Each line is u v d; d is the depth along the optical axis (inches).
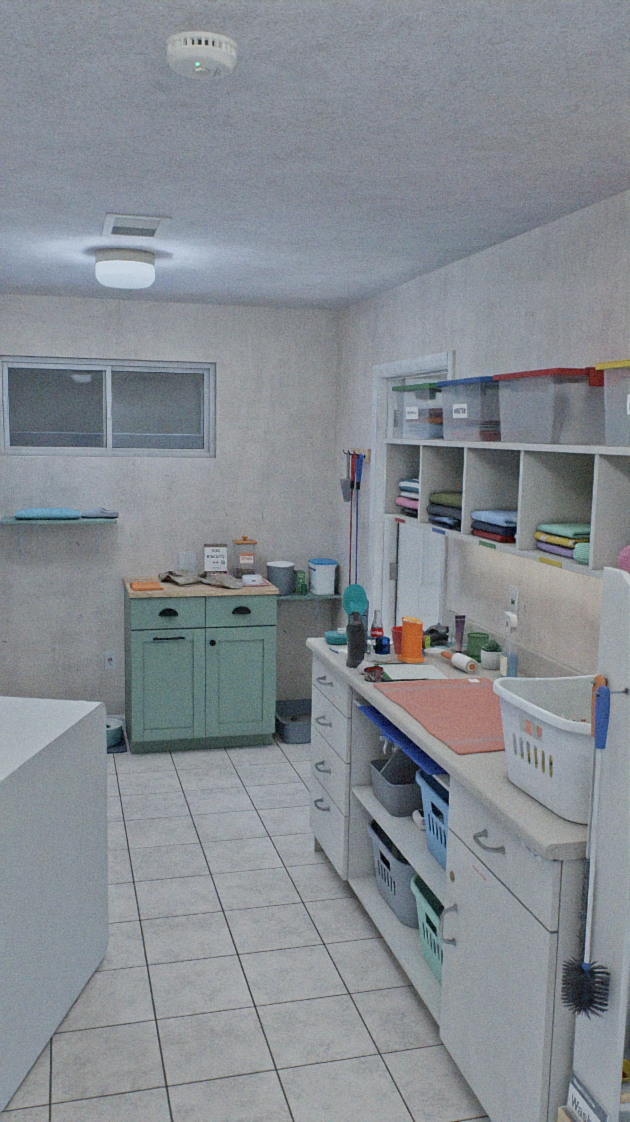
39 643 213.57
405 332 177.22
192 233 135.80
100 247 147.64
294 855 156.67
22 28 66.77
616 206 109.65
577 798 81.35
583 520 109.63
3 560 209.14
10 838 95.68
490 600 143.96
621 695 72.19
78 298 205.41
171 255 153.37
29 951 101.27
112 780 188.51
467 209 118.25
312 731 154.90
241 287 186.52
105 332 207.77
